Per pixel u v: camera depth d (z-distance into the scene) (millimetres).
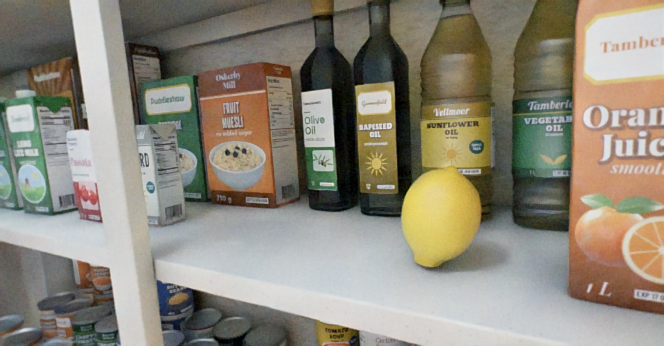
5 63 993
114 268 374
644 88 209
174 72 801
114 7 335
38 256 1027
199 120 633
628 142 217
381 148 466
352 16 581
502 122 498
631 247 223
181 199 524
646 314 222
